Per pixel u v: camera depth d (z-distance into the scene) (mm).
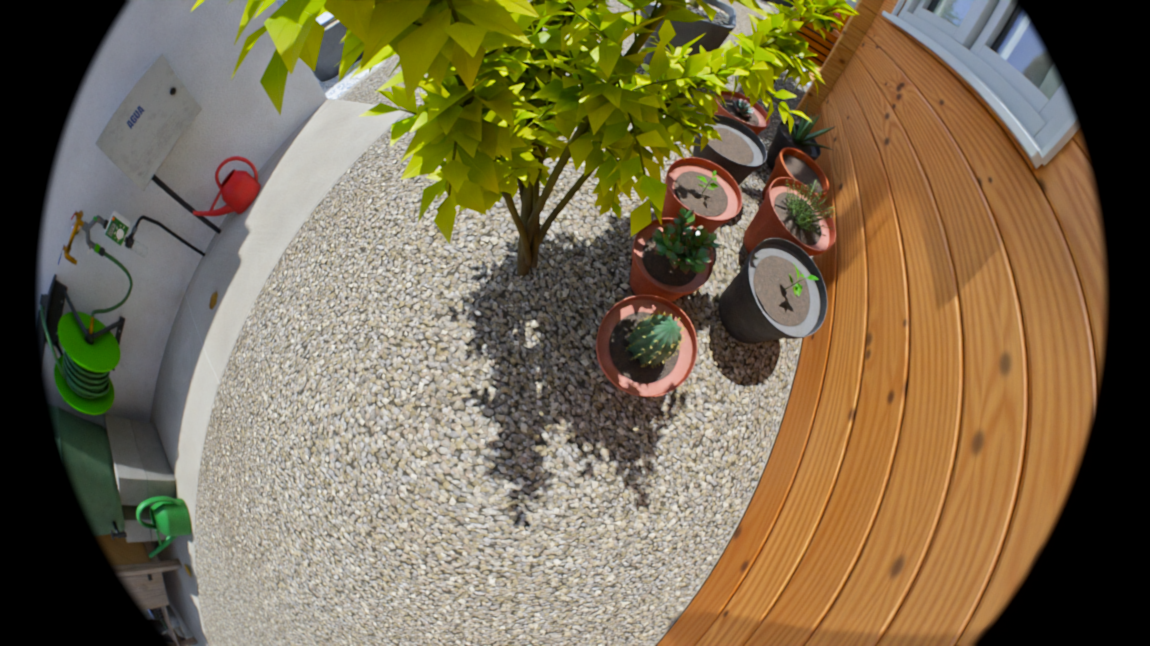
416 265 715
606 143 233
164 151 291
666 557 488
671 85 312
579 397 620
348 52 86
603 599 448
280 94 56
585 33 147
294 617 279
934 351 238
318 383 593
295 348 619
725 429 596
